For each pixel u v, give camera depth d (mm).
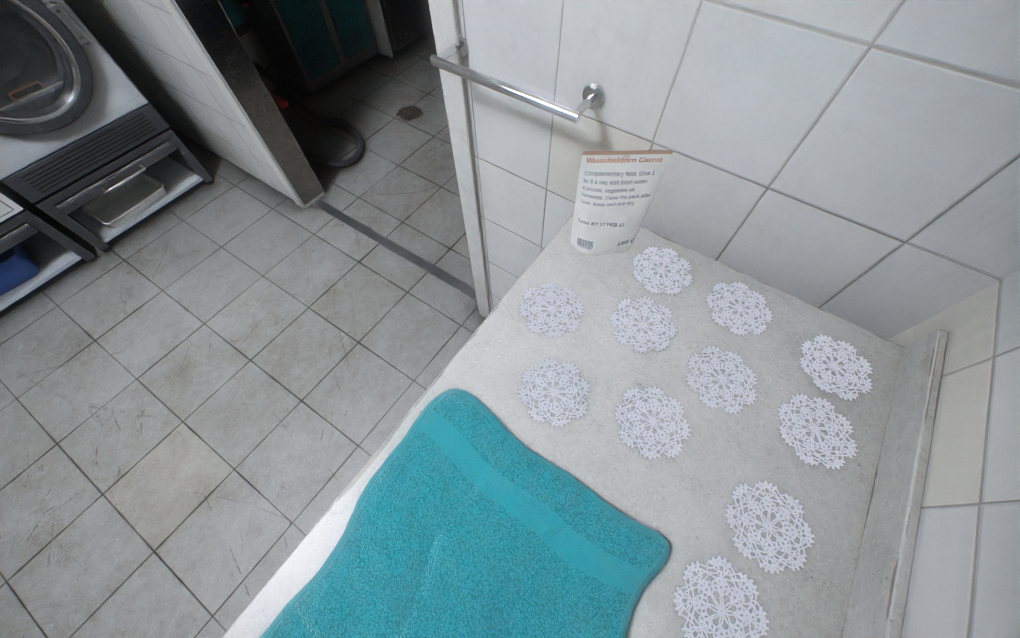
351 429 1422
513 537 477
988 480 397
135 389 1492
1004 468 389
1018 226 474
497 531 477
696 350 606
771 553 472
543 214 959
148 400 1471
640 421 552
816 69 473
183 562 1220
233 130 1733
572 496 497
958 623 352
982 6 372
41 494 1312
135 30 1533
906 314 632
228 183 2038
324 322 1638
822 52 459
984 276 532
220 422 1432
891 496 474
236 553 1232
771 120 539
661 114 618
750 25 477
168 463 1362
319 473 1348
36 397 1475
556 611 442
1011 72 391
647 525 488
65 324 1628
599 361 596
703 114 582
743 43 494
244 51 1410
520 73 706
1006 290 507
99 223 1831
